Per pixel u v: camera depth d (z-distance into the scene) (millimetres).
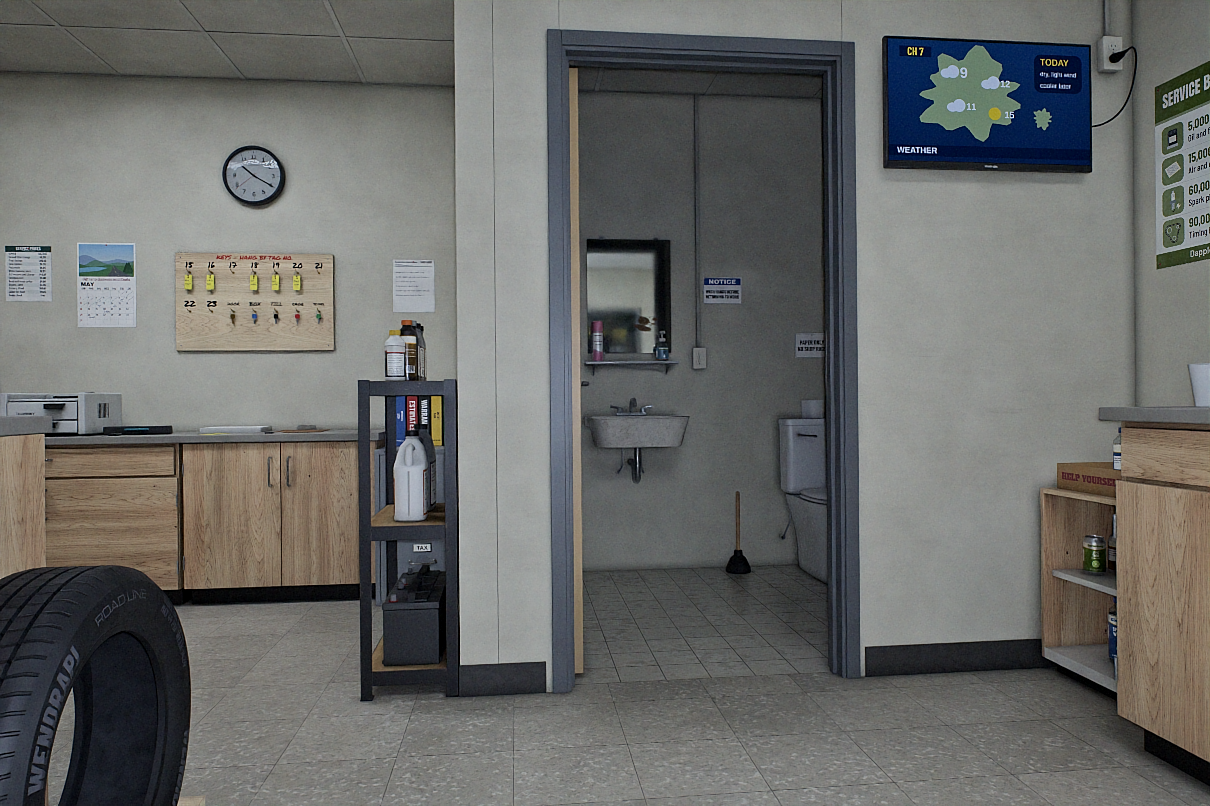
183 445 3705
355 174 4279
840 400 2703
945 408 2747
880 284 2722
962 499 2754
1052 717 2355
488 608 2574
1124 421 2125
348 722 2367
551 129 2586
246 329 4198
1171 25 2656
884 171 2724
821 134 4567
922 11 2740
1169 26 2664
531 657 2589
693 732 2275
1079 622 2752
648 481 4454
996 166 2695
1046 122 2714
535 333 2591
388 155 4298
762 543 4526
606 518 4427
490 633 2574
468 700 2533
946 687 2606
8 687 1130
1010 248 2774
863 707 2445
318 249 4257
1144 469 2038
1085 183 2806
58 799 1920
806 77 4257
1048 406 2790
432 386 2561
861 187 2715
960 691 2569
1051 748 2148
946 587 2747
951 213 2750
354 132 4278
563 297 2590
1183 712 1919
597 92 4424
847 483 2695
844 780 1981
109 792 1606
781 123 4541
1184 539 1912
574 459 2736
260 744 2220
